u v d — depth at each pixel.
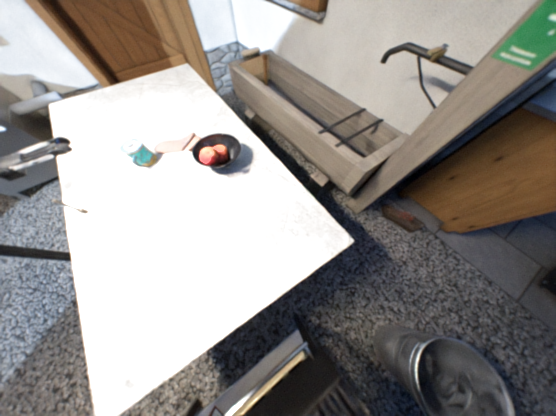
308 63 1.382
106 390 0.430
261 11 1.465
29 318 1.119
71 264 1.273
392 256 1.272
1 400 0.943
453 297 1.146
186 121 0.900
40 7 1.167
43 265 1.272
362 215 1.427
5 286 1.209
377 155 0.935
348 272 1.225
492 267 1.228
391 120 1.119
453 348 0.798
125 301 0.520
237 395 0.778
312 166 1.672
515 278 1.193
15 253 0.746
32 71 1.350
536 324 1.072
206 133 0.857
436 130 0.666
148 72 2.075
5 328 1.095
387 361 0.882
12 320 1.115
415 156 0.784
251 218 0.641
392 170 0.919
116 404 0.419
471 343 1.033
